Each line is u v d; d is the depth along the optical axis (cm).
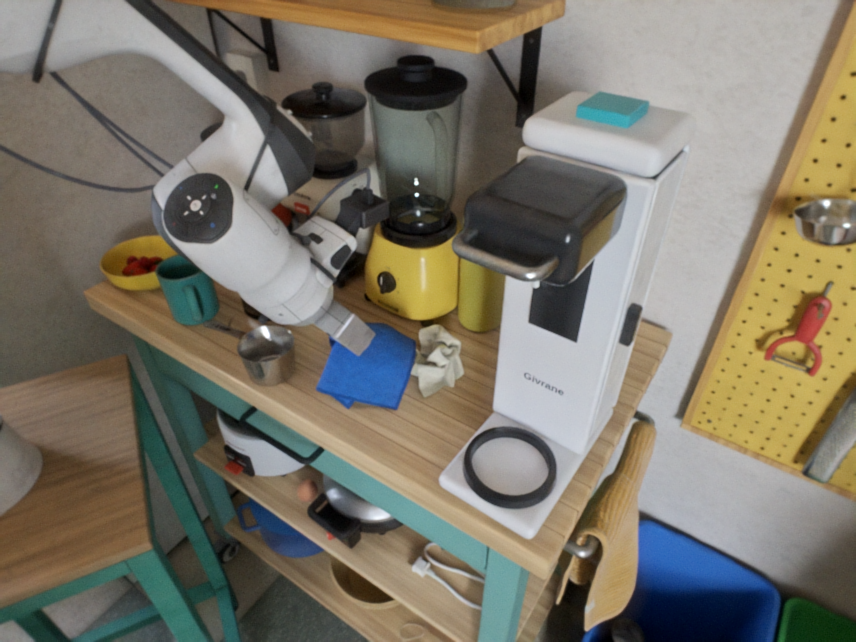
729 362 91.4
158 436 105.3
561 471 69.8
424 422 79.6
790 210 74.9
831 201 70.1
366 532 110.3
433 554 110.5
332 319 66.2
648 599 132.6
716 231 83.9
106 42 49.0
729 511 110.5
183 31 52.2
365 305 100.3
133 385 94.5
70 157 100.7
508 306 65.6
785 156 73.9
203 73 53.8
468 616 101.5
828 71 64.8
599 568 81.1
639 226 51.1
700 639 129.2
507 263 42.2
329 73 109.5
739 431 97.1
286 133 58.2
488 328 93.7
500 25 66.5
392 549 111.3
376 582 106.5
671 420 106.9
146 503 75.0
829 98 66.4
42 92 93.6
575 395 66.5
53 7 45.5
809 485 97.5
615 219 47.7
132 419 85.0
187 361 92.8
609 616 96.2
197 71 53.5
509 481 68.7
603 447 76.2
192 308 89.6
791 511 102.4
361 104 90.5
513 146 95.4
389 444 76.6
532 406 72.0
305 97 92.1
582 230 42.5
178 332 94.7
